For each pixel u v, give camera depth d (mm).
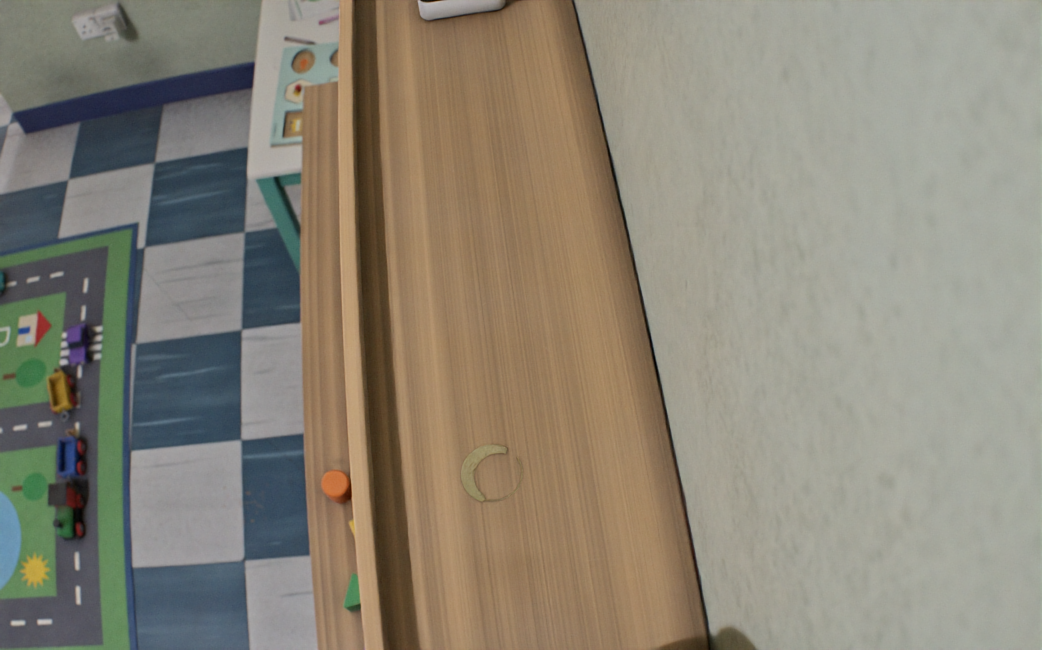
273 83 1858
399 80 703
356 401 558
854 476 267
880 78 213
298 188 2359
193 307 2195
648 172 536
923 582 220
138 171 2401
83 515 1933
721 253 396
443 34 726
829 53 243
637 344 595
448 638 507
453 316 605
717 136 375
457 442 564
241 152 2421
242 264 2252
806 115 269
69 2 2080
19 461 1991
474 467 556
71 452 1984
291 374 2110
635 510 543
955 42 173
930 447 212
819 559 306
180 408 2068
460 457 560
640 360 589
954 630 202
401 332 600
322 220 1357
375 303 610
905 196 211
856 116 232
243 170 2391
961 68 173
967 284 185
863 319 248
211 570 1887
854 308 253
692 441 507
